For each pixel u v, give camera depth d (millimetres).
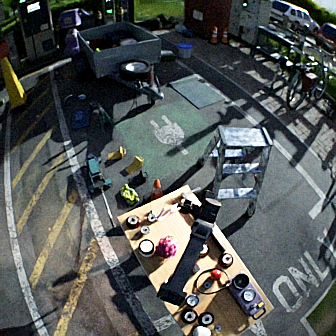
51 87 3474
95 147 2546
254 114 3036
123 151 2514
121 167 2371
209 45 4764
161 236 1138
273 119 2996
